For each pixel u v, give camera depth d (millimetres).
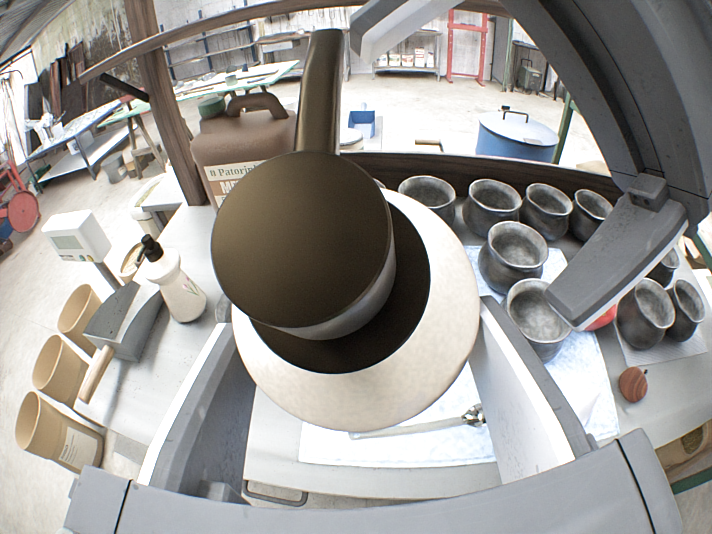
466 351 74
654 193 68
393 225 51
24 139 5430
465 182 667
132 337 427
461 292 74
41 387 814
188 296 476
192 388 66
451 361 71
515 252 533
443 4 58
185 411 58
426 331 66
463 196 695
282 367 69
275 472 338
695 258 816
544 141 900
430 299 67
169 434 52
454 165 639
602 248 85
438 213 554
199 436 55
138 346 442
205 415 60
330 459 347
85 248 675
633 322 369
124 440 979
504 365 65
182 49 4394
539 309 442
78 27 3439
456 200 692
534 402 50
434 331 68
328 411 70
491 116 1048
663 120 50
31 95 3943
